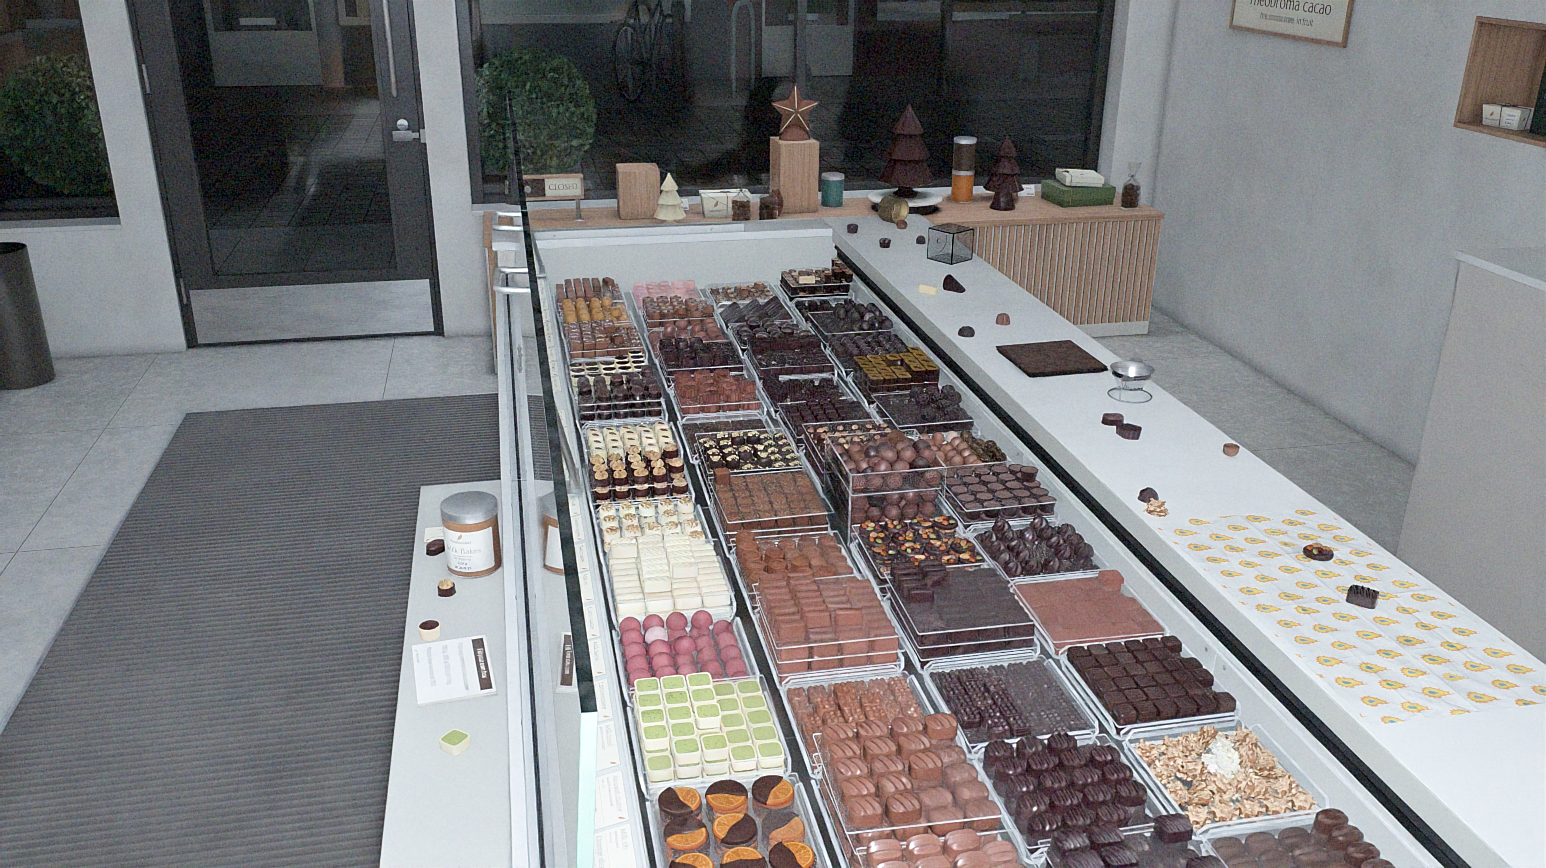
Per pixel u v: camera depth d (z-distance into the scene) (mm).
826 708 1535
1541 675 1411
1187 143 5329
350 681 2924
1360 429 4361
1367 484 3972
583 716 709
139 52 4633
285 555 3481
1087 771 1409
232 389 4654
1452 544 3109
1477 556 3029
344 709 2822
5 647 3044
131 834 2440
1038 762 1425
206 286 4993
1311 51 4476
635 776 1463
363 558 3469
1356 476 4027
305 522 3666
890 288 2853
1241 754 1451
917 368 2533
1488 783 1237
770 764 1445
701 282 3308
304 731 2747
